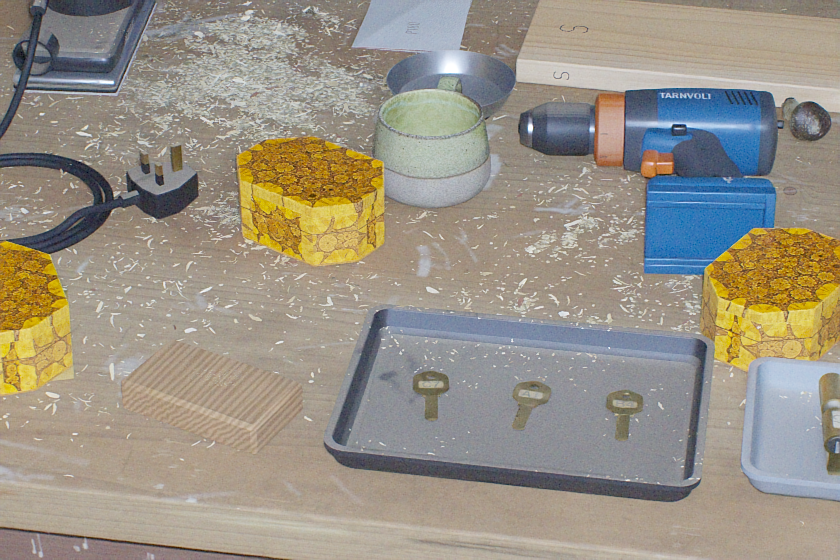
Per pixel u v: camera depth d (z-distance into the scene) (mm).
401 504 1392
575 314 1578
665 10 1959
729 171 1657
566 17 1947
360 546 1389
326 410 1478
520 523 1376
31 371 1486
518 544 1365
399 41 1947
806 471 1416
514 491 1403
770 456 1430
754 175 1750
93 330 1561
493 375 1508
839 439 1395
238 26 1980
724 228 1611
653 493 1384
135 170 1709
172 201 1689
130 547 1502
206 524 1402
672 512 1385
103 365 1524
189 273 1626
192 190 1707
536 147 1750
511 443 1442
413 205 1699
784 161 1769
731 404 1484
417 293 1602
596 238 1668
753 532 1368
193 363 1482
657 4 1969
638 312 1581
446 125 1753
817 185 1736
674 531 1369
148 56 1929
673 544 1358
